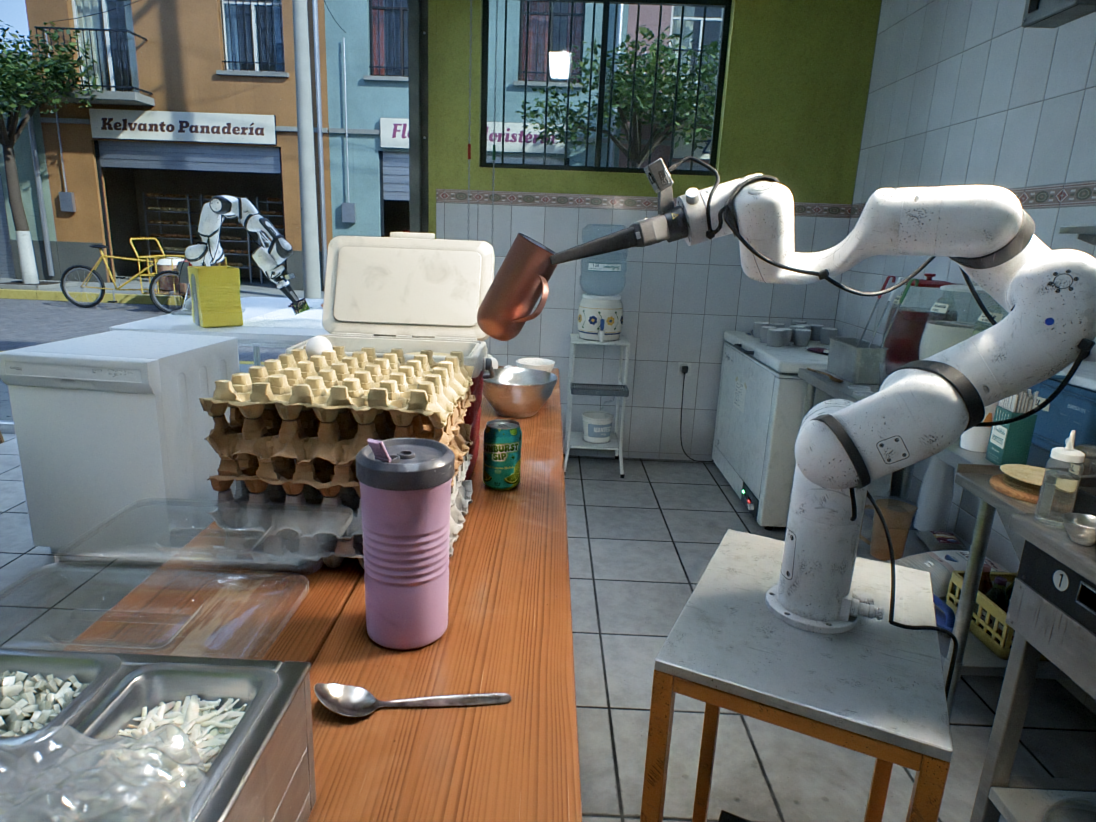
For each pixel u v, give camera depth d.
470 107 3.814
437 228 4.107
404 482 0.678
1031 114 2.534
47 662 0.495
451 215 4.087
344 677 0.688
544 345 4.269
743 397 3.708
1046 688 2.256
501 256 4.141
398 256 1.348
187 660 0.504
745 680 0.837
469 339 1.325
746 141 3.950
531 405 1.646
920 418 0.784
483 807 0.539
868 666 0.874
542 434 1.544
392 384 0.864
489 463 1.190
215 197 3.836
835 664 0.875
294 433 0.857
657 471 4.203
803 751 1.934
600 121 4.013
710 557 3.093
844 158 3.961
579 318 3.968
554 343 4.264
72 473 2.711
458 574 0.902
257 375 0.918
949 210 0.824
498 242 4.119
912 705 0.803
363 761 0.581
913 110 3.374
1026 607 1.458
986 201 0.807
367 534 0.714
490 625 0.788
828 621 0.956
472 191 4.050
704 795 1.388
